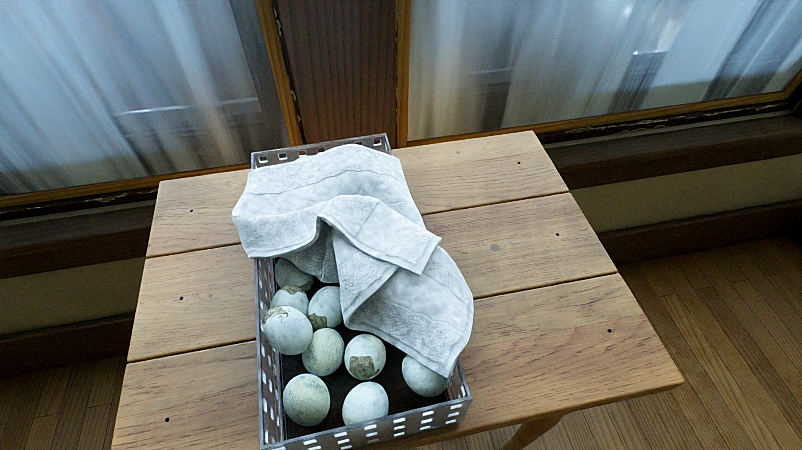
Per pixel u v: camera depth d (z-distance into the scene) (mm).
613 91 783
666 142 834
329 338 416
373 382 402
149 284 502
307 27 536
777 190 1128
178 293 495
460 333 382
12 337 938
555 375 438
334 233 428
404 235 426
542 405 420
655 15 677
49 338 959
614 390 428
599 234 1110
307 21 530
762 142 864
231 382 433
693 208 1114
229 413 415
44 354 1007
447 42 641
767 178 1071
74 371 1064
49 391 1034
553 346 456
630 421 993
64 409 1009
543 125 804
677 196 1053
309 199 466
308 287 469
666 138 841
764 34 749
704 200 1094
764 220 1210
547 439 970
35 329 953
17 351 974
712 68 788
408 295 406
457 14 610
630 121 841
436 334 387
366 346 405
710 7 683
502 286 501
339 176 462
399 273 411
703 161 933
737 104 866
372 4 530
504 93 768
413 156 635
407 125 740
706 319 1150
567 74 732
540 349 454
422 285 405
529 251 531
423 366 396
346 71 593
